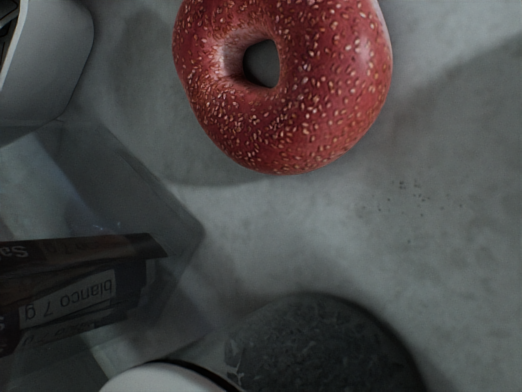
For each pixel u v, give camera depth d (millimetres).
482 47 154
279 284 207
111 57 256
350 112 159
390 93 173
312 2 156
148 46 240
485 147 156
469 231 161
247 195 213
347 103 158
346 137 165
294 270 202
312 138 165
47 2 213
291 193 200
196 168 229
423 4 163
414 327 175
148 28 239
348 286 189
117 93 256
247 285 217
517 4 148
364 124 164
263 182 207
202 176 227
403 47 169
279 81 173
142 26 241
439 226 167
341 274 190
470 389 166
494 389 161
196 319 238
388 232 178
